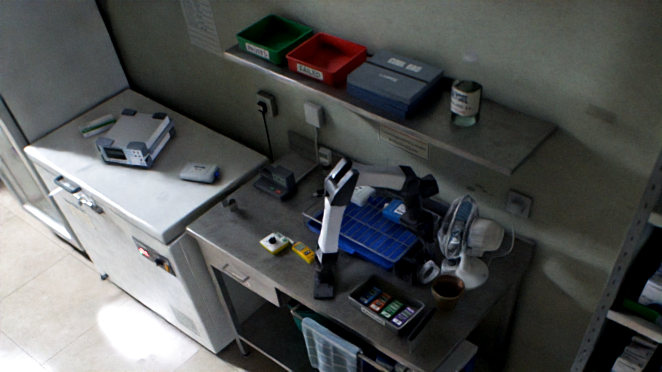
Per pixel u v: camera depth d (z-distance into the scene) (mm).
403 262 2112
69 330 3285
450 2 1719
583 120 1702
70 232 3276
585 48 1564
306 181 2530
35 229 3784
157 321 3290
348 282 2184
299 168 2583
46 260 3615
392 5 1848
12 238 3747
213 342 3011
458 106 1733
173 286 2760
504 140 1733
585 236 1970
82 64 2876
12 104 2724
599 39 1527
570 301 2213
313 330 2126
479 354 2825
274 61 2033
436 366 1947
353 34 2022
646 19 1430
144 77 3082
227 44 2479
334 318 2092
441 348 1987
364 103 1880
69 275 3531
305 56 2044
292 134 2578
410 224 2102
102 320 3315
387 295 2111
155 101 2984
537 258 2172
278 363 2855
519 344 2579
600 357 1873
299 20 2135
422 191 2031
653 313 1577
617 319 1636
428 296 2123
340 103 1906
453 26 1764
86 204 2758
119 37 2977
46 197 3110
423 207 2351
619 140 1674
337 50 2056
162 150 2727
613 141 1687
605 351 1900
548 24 1583
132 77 3160
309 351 2268
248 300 3063
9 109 2733
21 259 3632
